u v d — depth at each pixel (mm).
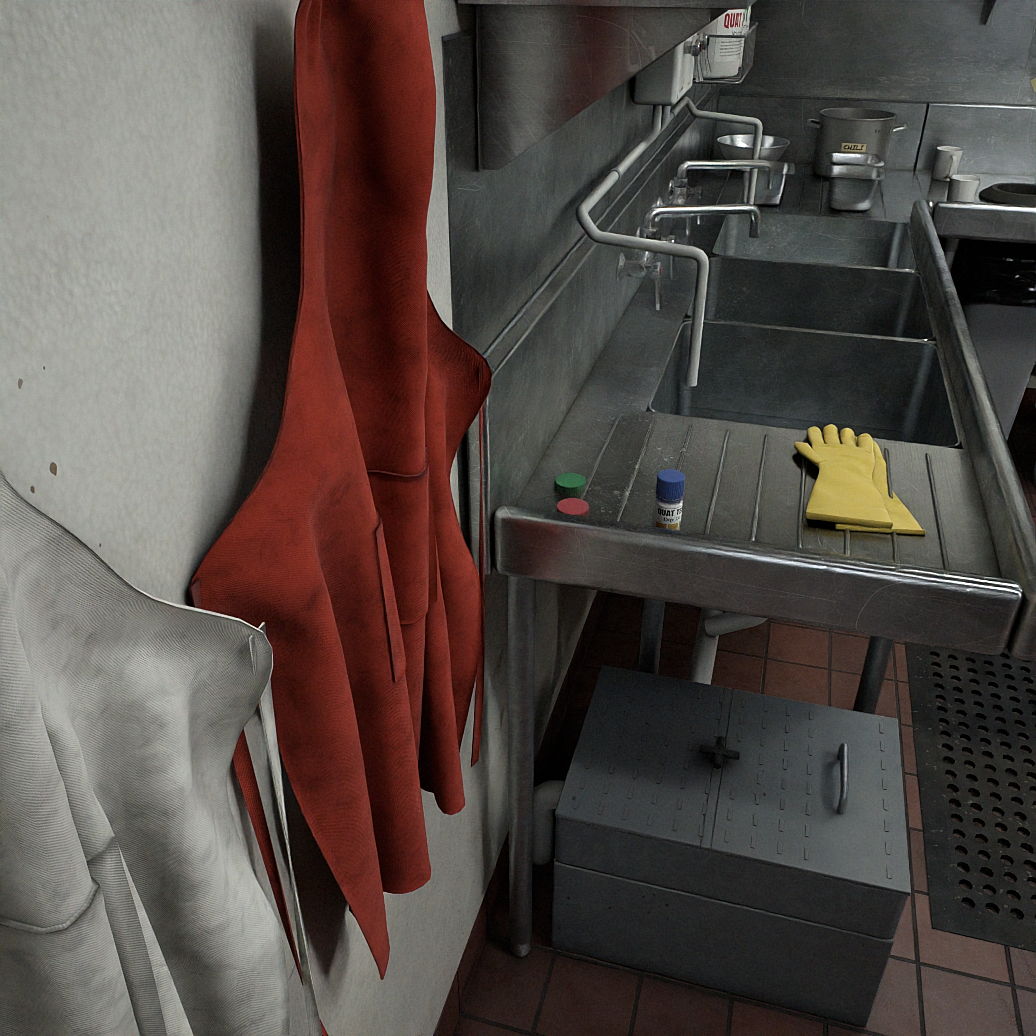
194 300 592
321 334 666
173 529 606
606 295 1778
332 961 990
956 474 1403
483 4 928
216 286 613
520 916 1619
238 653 609
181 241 571
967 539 1252
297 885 875
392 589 808
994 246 3166
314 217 651
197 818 608
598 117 1636
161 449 582
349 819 815
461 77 978
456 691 1141
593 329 1702
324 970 972
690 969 1626
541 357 1353
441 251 999
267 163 650
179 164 559
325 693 737
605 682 1792
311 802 788
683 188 2297
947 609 1094
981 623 1091
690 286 2157
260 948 679
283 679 732
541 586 1750
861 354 1906
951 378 1705
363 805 822
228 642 601
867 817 1518
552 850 1864
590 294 1630
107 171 502
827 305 2346
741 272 2364
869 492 1325
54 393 488
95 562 489
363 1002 1107
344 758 778
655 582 1186
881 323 2331
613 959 1671
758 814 1523
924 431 1818
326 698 739
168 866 606
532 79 1013
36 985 482
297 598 678
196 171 576
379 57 657
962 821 1934
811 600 1137
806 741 1661
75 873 458
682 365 2005
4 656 380
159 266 555
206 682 610
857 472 1377
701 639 2043
